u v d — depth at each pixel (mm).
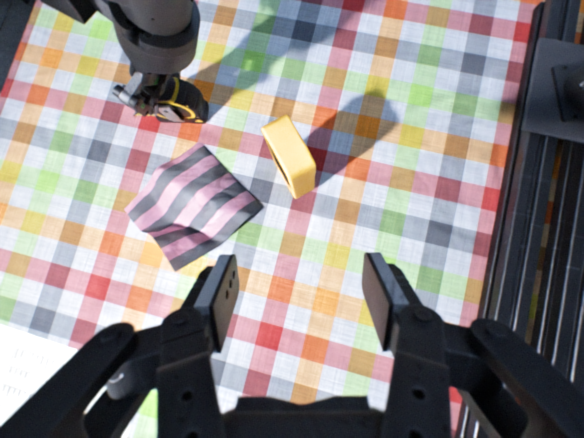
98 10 267
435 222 413
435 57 442
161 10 215
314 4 463
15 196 452
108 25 479
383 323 100
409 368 64
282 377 400
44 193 450
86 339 420
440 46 443
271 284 415
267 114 446
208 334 94
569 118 369
